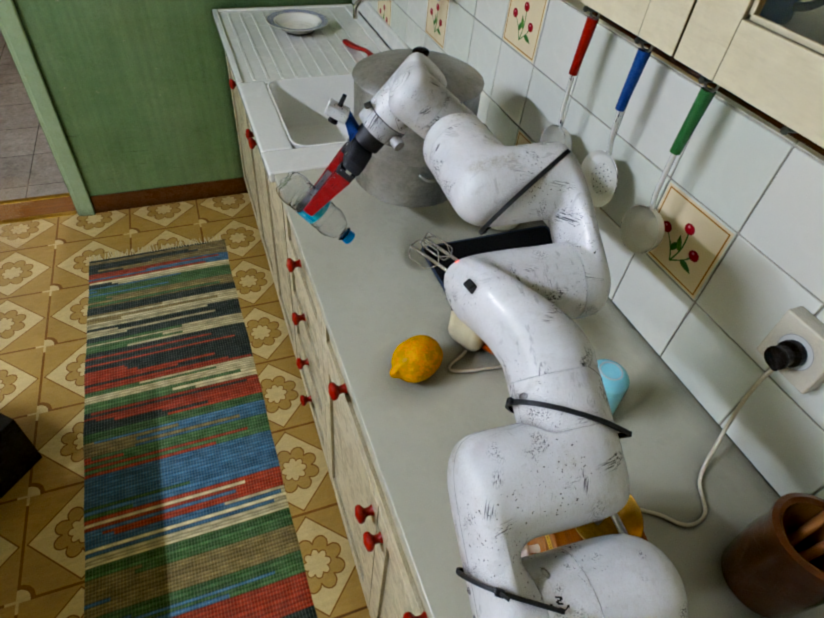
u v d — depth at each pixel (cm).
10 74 347.3
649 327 103.1
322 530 160.7
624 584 43.0
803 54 39.5
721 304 86.9
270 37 199.6
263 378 197.1
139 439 176.4
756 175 77.1
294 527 160.6
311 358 148.3
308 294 131.2
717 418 92.1
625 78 96.6
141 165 248.4
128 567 149.5
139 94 227.6
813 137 40.0
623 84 97.4
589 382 47.5
